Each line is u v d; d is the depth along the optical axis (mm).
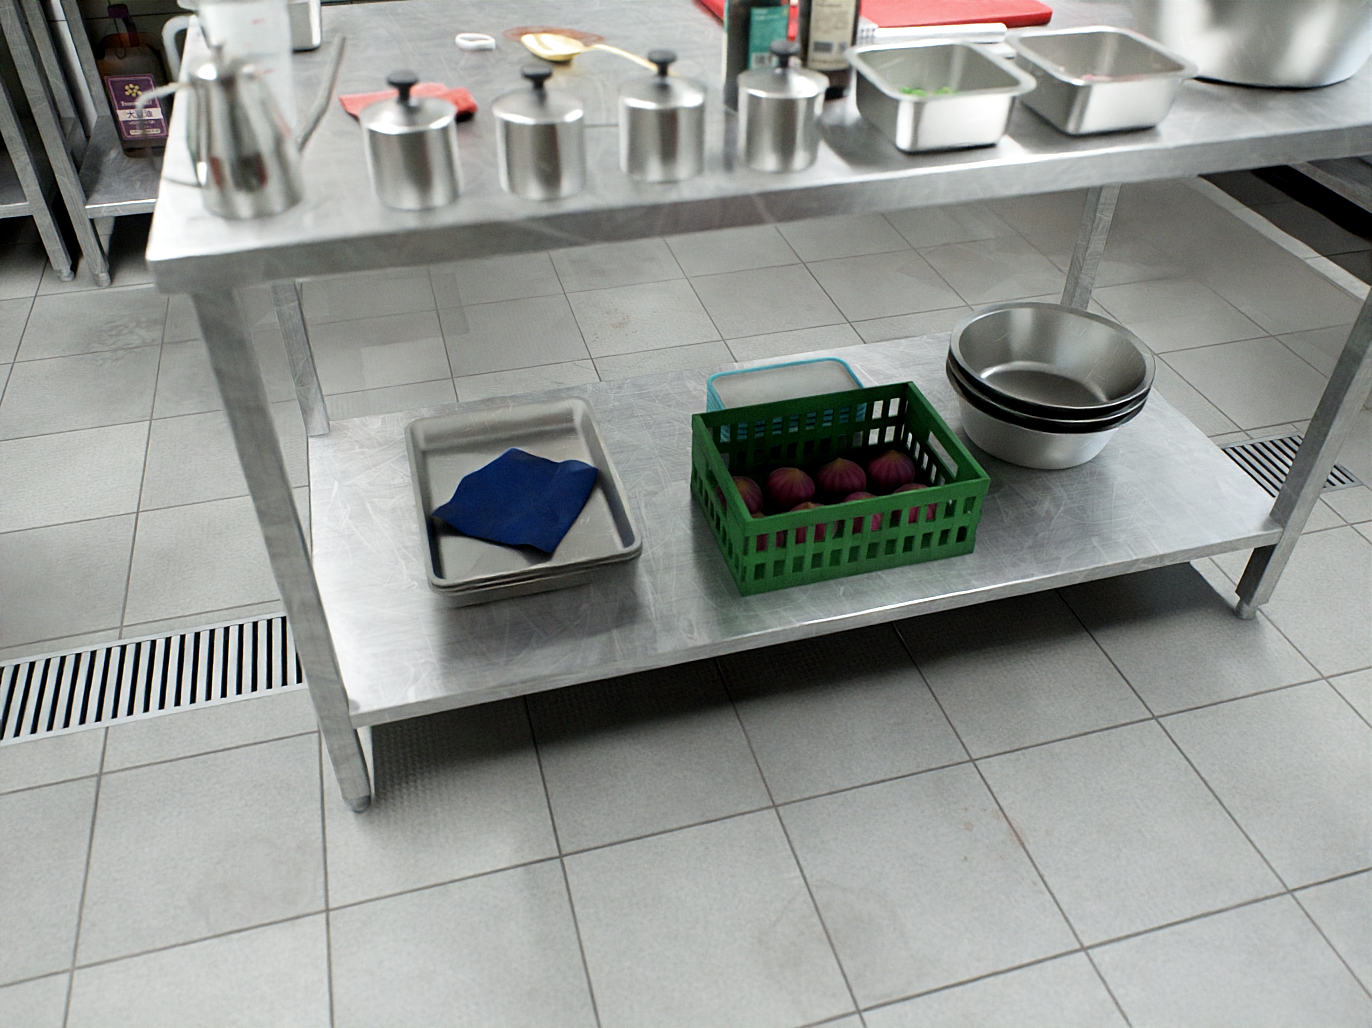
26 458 2149
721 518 1613
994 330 1916
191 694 1705
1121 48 1264
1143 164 1185
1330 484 2127
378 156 1014
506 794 1563
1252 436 2232
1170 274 2753
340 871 1468
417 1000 1336
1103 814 1545
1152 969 1372
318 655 1336
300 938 1396
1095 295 2670
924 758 1616
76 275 2711
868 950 1389
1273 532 1702
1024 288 2694
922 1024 1318
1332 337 2528
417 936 1399
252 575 1902
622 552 1550
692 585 1600
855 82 1314
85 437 2202
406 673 1467
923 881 1463
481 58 1370
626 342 2491
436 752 1618
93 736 1636
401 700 1432
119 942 1390
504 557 1611
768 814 1541
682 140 1067
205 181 1007
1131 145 1172
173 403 2295
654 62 1044
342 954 1380
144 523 2004
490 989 1347
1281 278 2741
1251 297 2667
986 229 2937
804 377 1901
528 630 1529
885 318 2580
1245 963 1379
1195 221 2984
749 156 1114
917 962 1377
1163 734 1653
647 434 1881
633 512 1724
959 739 1644
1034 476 1800
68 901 1432
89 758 1606
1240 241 2894
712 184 1089
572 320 2563
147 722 1657
